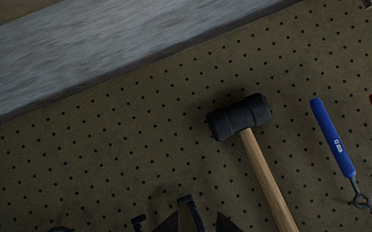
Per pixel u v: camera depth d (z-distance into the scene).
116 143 0.793
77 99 0.804
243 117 0.743
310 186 0.779
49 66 0.839
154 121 0.797
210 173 0.784
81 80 0.835
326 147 0.787
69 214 0.778
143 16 0.849
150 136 0.794
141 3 0.852
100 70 0.837
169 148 0.791
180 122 0.796
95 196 0.782
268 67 0.807
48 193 0.783
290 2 0.848
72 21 0.849
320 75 0.803
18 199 0.783
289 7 0.820
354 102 0.797
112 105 0.802
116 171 0.787
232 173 0.784
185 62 0.810
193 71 0.807
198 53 0.812
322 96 0.799
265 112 0.744
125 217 0.777
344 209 0.774
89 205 0.780
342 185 0.779
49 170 0.788
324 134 0.749
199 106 0.799
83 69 0.837
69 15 0.851
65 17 0.850
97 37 0.845
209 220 0.774
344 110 0.795
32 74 0.837
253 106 0.742
